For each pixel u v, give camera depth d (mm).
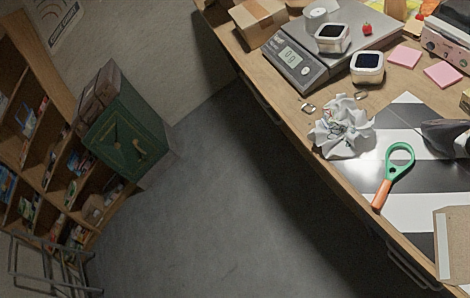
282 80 633
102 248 1012
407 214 448
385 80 629
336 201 1379
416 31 709
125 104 962
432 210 452
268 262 1179
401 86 618
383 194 454
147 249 1115
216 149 1546
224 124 1662
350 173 491
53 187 548
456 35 581
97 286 804
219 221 1280
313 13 624
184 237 1202
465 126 444
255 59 688
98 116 796
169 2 1094
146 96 1319
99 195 1113
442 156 512
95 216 1003
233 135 1610
